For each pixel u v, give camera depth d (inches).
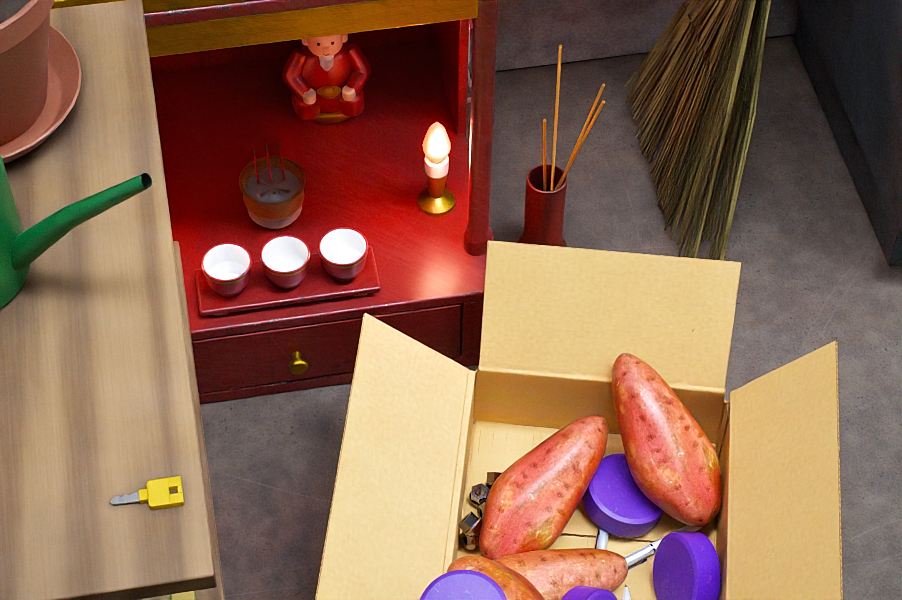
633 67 102.54
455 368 83.90
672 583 80.91
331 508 76.34
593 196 96.88
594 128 99.77
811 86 101.79
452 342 88.59
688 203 92.43
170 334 57.47
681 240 95.15
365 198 89.55
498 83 101.71
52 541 53.03
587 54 102.42
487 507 82.39
